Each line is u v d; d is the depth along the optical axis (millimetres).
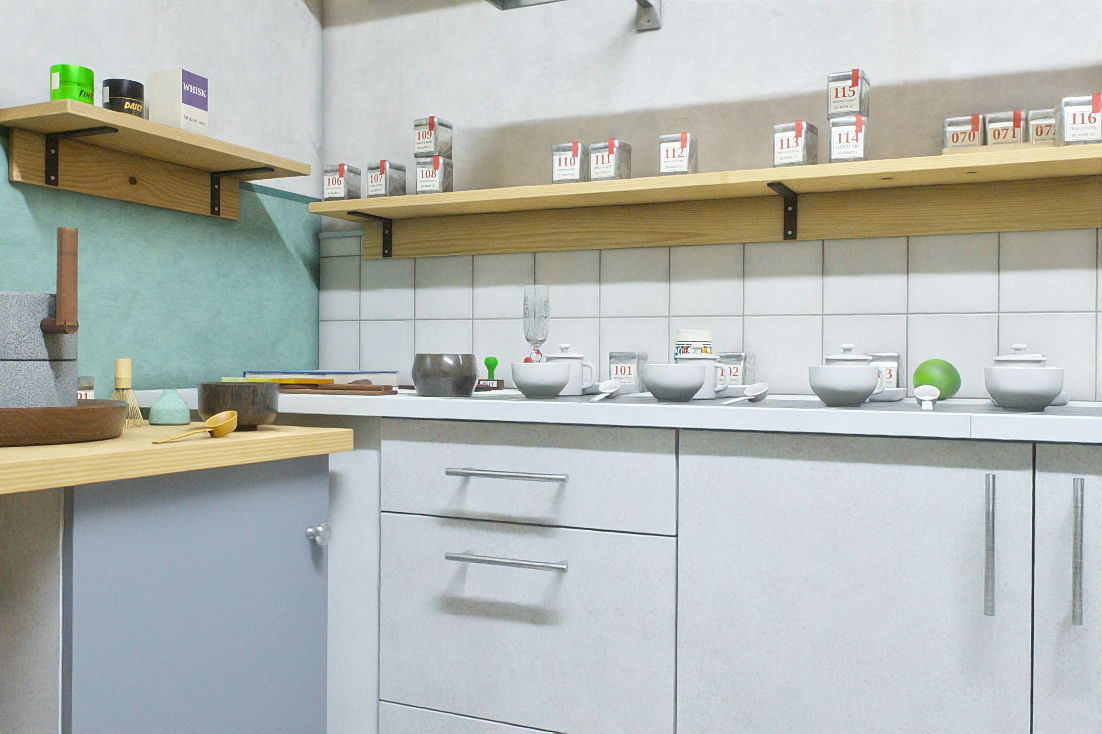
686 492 1410
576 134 2118
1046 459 1216
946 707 1264
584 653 1476
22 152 1679
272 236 2249
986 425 1226
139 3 1914
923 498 1276
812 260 1898
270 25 2239
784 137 1775
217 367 2102
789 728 1348
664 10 2035
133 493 1271
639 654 1440
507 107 2188
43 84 1731
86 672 1210
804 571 1340
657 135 2041
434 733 1586
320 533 1555
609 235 2068
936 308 1804
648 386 1532
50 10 1742
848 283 1870
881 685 1298
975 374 1777
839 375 1396
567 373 1628
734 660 1380
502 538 1535
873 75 1861
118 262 1874
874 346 1850
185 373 2023
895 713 1290
